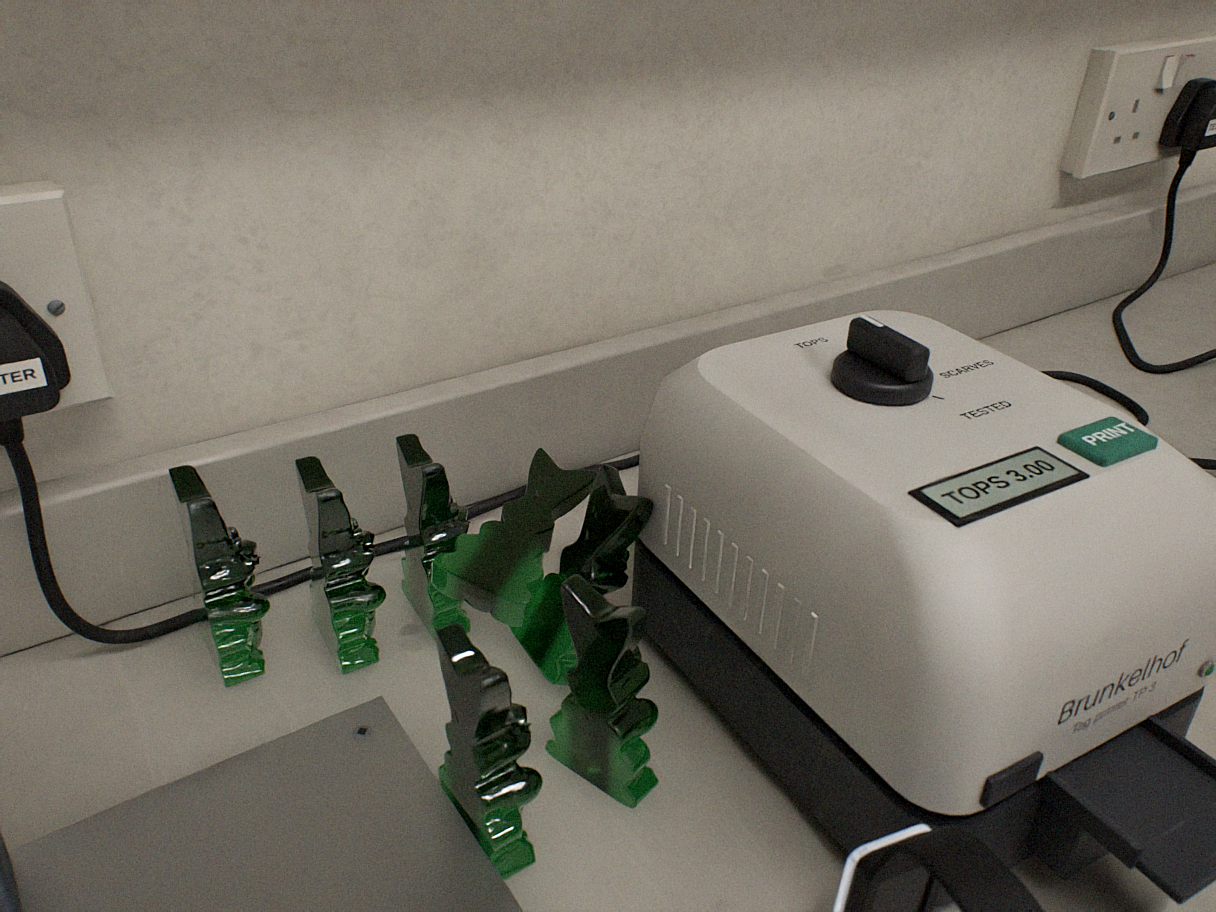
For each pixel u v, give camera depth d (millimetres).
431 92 480
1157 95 775
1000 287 768
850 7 600
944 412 393
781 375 414
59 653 465
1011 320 796
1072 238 793
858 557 338
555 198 543
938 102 676
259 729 431
